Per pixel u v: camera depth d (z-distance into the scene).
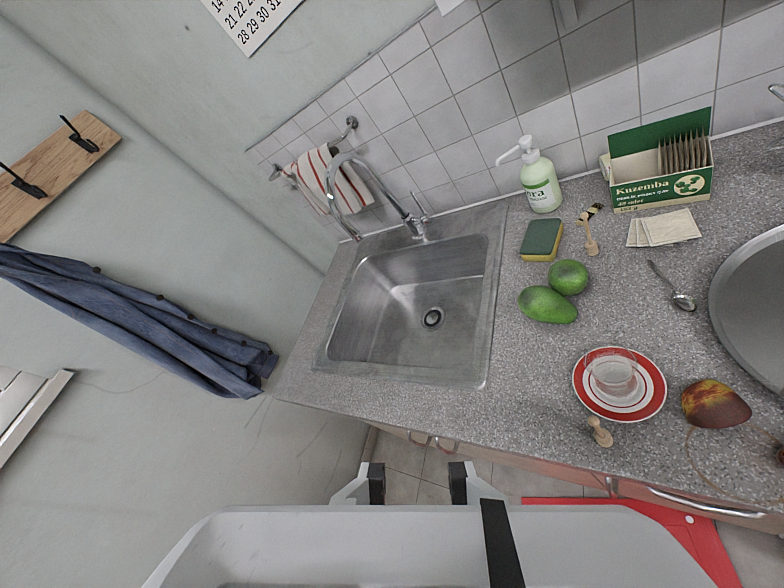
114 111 0.959
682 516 0.933
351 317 1.008
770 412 0.366
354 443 1.586
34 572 0.746
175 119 0.939
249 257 1.251
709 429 0.387
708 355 0.425
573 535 0.120
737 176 0.527
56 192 0.828
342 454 1.518
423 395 0.647
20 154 0.798
